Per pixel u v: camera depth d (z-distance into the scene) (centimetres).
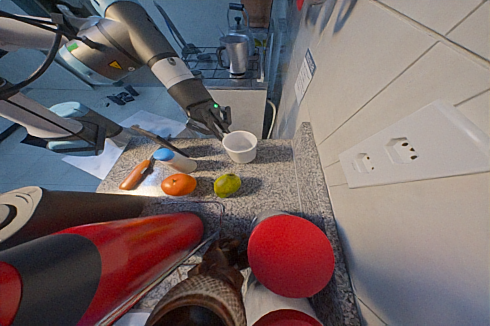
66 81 188.8
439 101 9.0
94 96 194.8
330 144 23.1
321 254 14.6
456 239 8.4
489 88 7.4
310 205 25.6
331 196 22.2
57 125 26.8
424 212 10.0
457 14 8.7
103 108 180.6
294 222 16.2
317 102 28.7
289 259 14.3
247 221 29.3
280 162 37.0
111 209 23.4
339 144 20.6
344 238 18.6
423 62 10.4
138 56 20.2
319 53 28.7
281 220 16.4
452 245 8.5
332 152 22.4
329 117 23.7
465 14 8.4
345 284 16.8
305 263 14.2
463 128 7.9
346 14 20.1
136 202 29.0
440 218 9.1
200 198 32.0
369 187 14.9
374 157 13.7
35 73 18.6
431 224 9.6
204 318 12.4
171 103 185.3
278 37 95.5
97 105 184.0
